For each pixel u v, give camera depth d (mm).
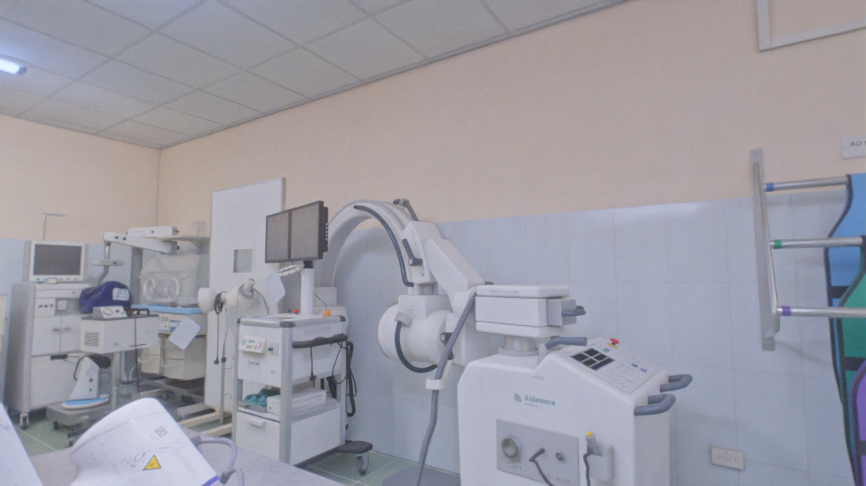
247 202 3426
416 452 2941
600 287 2370
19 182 4068
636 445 1370
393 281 3137
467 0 2380
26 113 3971
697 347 2111
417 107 3118
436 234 2451
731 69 2107
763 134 2024
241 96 3627
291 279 3730
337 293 3428
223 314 3507
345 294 3381
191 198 4681
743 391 2004
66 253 4035
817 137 1918
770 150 2006
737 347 2026
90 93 3555
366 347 3235
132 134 4572
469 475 1704
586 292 2408
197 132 4518
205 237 4147
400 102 3206
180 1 2378
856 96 1857
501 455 1619
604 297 2356
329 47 2862
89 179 4529
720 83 2128
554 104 2574
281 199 3200
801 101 1956
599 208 2400
